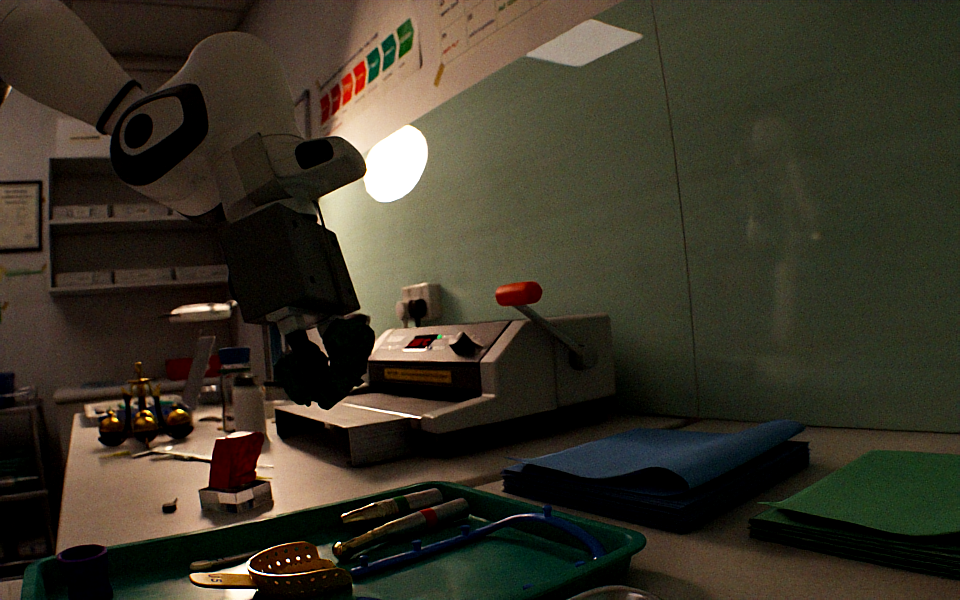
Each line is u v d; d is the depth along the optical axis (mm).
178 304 2865
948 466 401
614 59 885
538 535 428
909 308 577
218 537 427
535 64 1029
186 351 2878
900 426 590
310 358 491
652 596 251
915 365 574
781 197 693
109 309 2674
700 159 783
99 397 2257
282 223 474
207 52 521
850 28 592
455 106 1234
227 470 548
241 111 513
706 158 776
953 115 515
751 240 733
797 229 680
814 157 652
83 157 2363
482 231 1190
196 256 2913
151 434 902
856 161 611
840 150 625
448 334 926
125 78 625
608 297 940
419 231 1382
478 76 1173
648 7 821
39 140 2488
